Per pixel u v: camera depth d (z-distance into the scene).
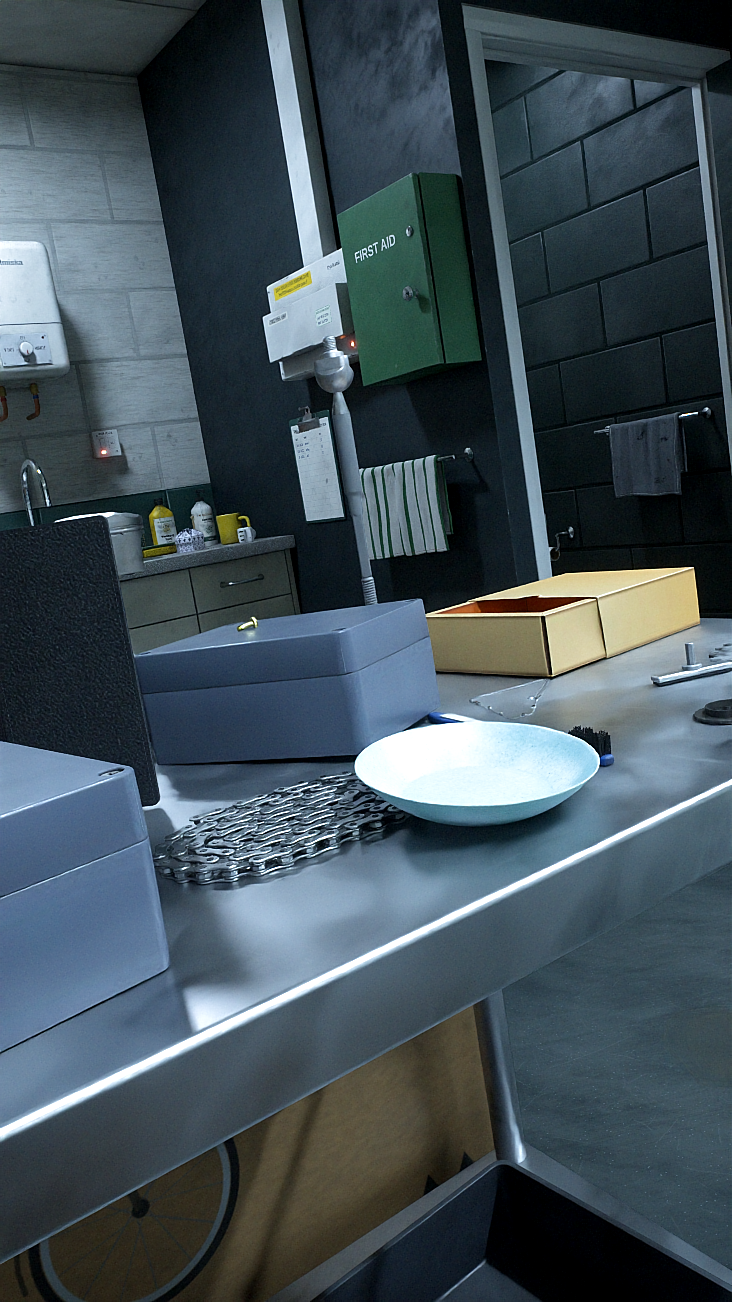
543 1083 1.708
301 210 2.761
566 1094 1.669
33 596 0.581
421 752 0.539
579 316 3.498
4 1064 0.327
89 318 3.386
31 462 3.078
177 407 3.576
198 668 0.659
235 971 0.367
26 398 3.278
